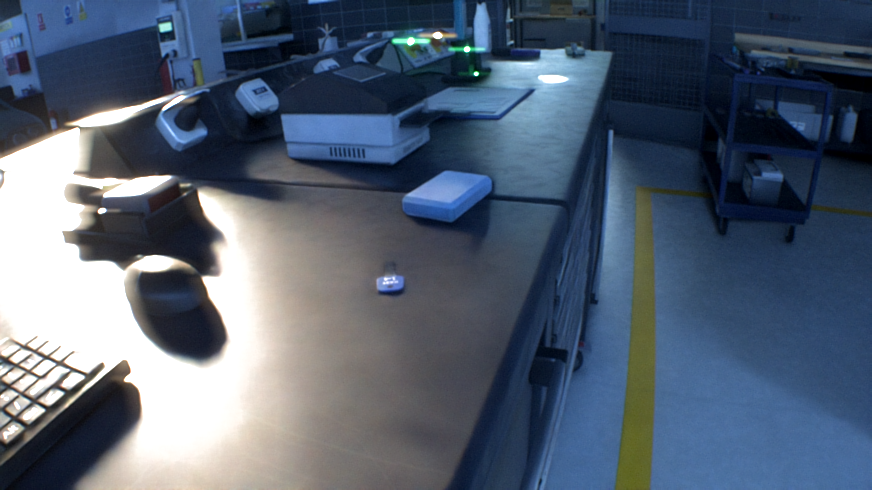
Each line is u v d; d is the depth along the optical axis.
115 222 0.542
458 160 0.731
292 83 1.162
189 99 0.819
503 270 0.442
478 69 1.460
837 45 3.433
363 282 0.440
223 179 0.749
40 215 0.682
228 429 0.291
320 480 0.255
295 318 0.397
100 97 6.938
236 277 0.463
